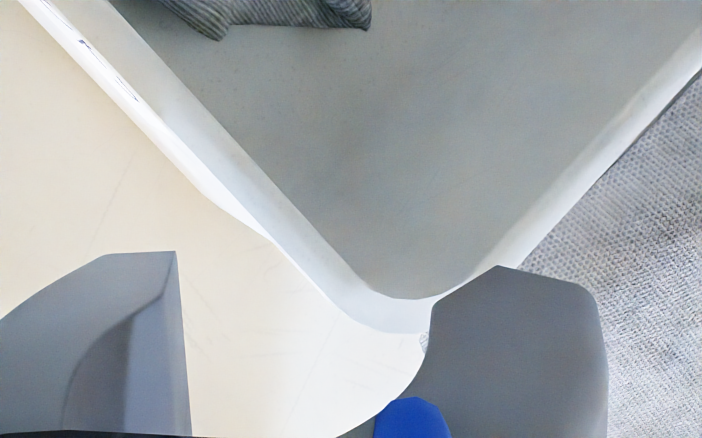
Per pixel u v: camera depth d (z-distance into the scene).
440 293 0.314
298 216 0.295
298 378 0.393
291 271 0.385
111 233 0.361
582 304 0.254
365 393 0.404
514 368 0.226
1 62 0.340
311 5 0.361
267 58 0.365
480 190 0.332
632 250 0.383
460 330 0.238
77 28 0.267
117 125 0.355
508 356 0.230
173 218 0.367
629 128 0.325
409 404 0.199
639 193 0.386
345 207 0.357
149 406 0.254
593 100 0.330
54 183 0.352
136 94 0.276
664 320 0.388
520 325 0.242
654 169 0.388
